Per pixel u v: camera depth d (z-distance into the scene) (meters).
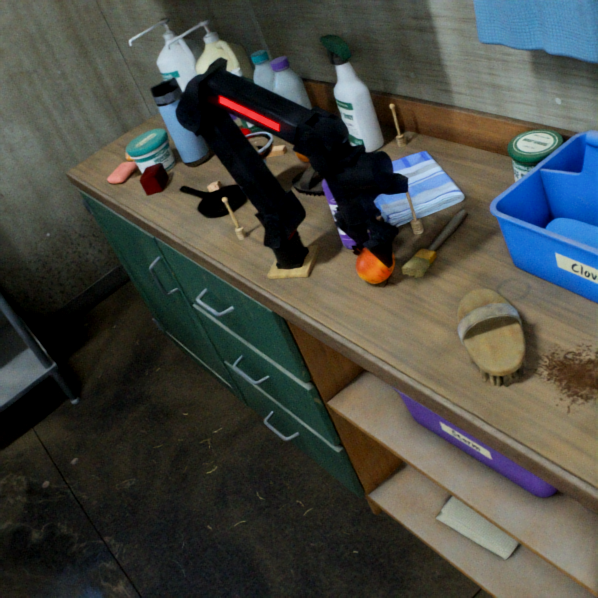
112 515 2.250
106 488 2.355
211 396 2.538
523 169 1.269
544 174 1.158
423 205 1.373
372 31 1.568
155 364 2.792
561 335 1.030
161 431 2.484
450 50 1.410
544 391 0.964
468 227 1.308
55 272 3.119
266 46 1.974
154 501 2.240
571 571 1.118
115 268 3.294
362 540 1.883
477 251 1.246
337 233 1.439
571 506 1.211
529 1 1.051
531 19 1.071
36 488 2.467
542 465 0.880
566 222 1.101
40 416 2.786
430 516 1.746
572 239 1.065
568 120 1.275
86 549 2.171
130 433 2.530
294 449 2.218
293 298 1.322
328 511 1.995
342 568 1.836
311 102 1.942
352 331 1.198
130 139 2.278
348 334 1.195
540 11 1.045
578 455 0.866
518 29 1.097
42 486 2.463
